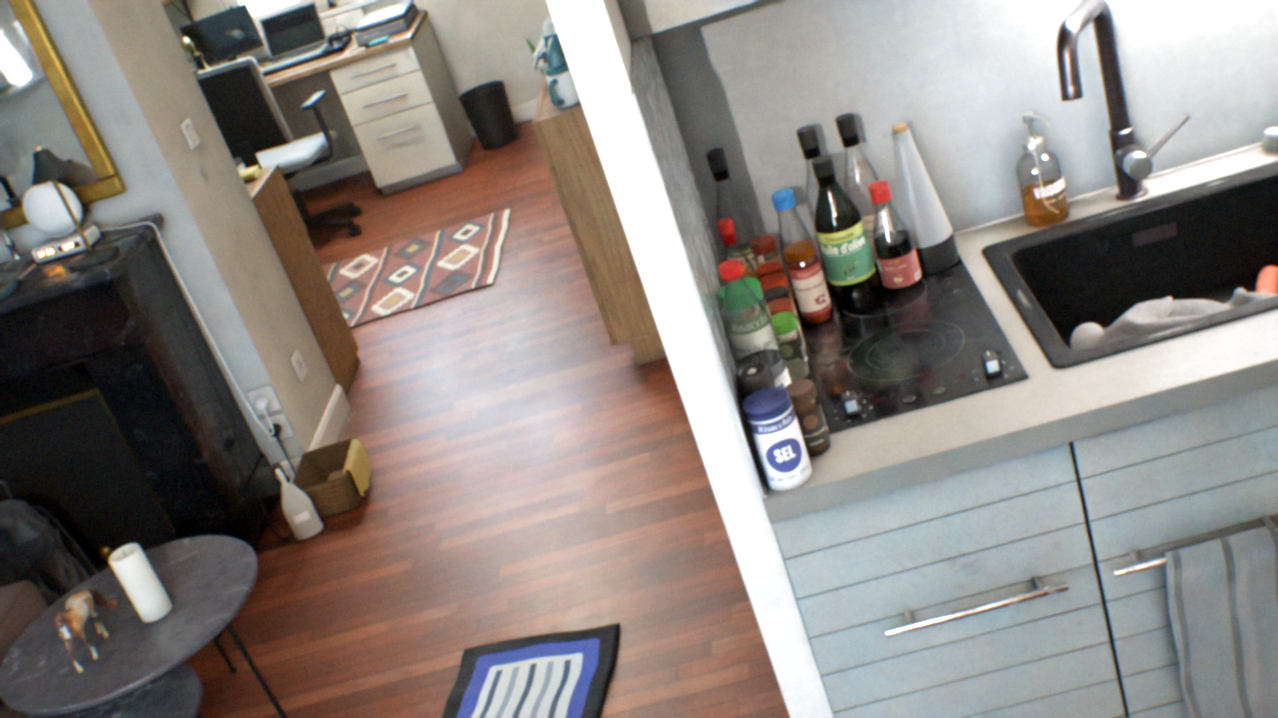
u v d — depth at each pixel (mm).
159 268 3982
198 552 3413
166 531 4324
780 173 2397
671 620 3268
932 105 2351
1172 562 1912
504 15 7525
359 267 6345
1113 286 2345
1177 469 1901
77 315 3852
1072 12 2128
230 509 4139
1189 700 2013
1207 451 1889
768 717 2873
